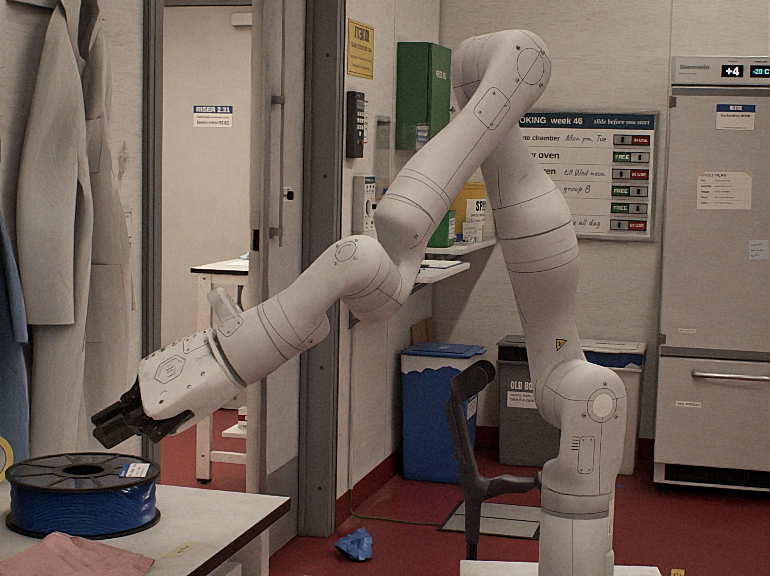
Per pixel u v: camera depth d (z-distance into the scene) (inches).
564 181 234.87
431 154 57.34
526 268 61.67
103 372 110.55
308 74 178.31
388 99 206.62
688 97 203.10
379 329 208.27
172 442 242.23
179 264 273.15
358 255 54.58
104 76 106.06
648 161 230.28
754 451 205.62
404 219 56.14
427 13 229.14
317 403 183.23
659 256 232.26
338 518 190.72
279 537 177.78
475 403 222.71
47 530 63.75
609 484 63.54
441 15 238.40
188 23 267.49
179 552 62.03
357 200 189.70
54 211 99.42
